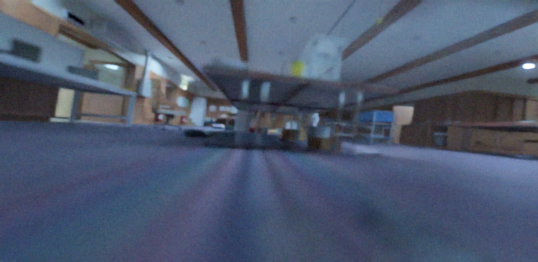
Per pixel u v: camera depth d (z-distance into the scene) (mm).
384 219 66
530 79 4907
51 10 2703
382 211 67
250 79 1342
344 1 2610
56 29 2788
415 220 62
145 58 5014
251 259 205
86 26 3258
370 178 73
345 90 1538
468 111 4848
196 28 3674
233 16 2980
